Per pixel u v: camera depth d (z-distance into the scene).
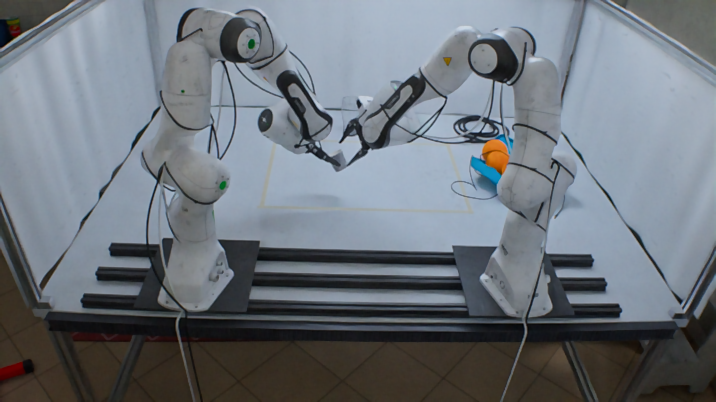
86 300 1.351
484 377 2.278
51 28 1.351
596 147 2.071
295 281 1.473
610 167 1.972
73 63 1.571
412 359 2.344
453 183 1.988
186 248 1.345
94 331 1.357
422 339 1.402
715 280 1.380
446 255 1.591
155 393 2.113
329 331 1.373
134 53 2.069
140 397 2.091
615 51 1.950
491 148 1.986
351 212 1.799
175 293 1.337
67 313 1.351
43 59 1.389
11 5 2.775
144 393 2.108
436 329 1.389
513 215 1.373
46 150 1.432
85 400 1.610
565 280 1.528
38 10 2.807
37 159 1.377
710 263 1.334
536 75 1.182
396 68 2.360
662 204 1.636
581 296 1.513
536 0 2.208
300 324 1.378
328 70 2.372
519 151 1.256
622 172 1.890
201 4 2.178
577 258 1.609
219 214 1.748
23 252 1.264
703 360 2.097
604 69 2.032
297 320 1.389
